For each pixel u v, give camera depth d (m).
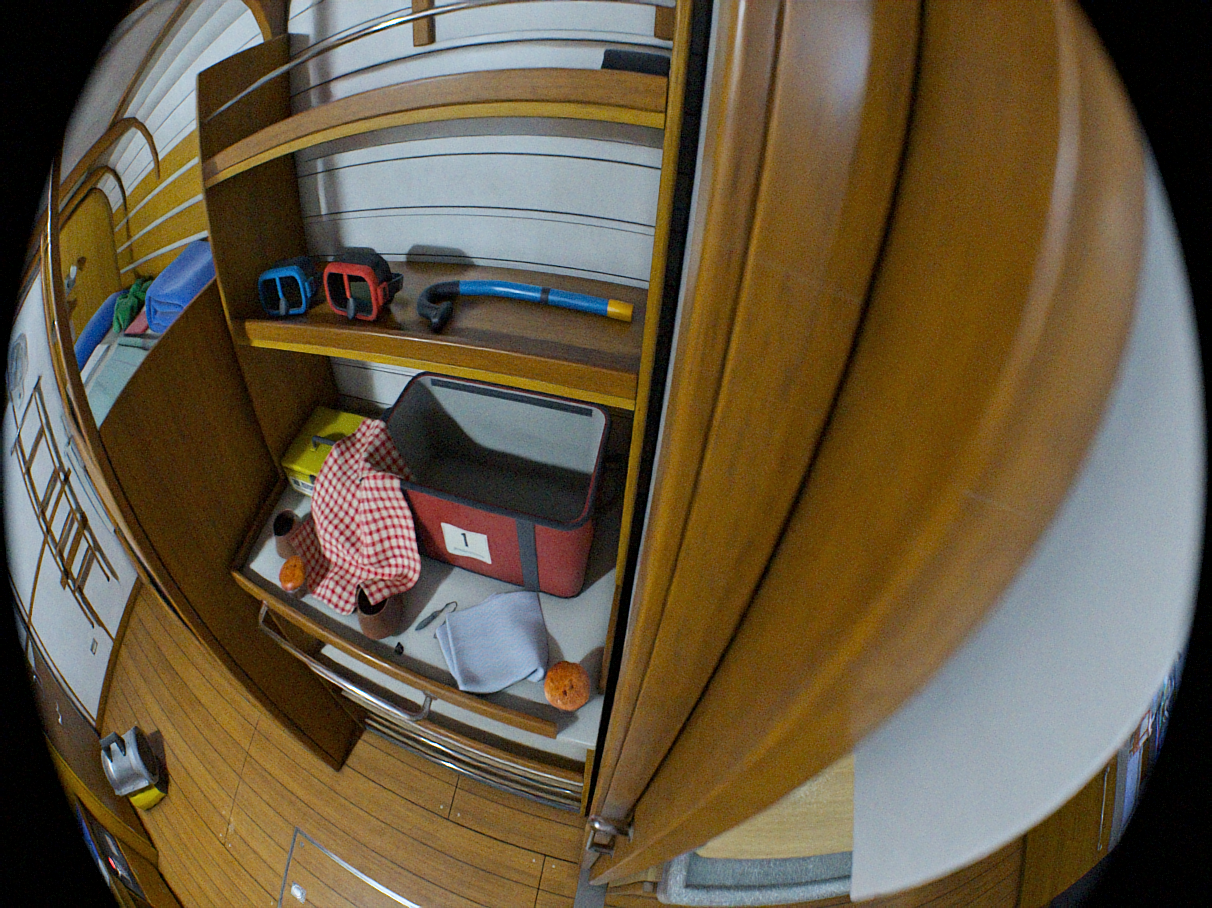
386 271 0.695
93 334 0.705
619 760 0.284
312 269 0.726
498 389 0.947
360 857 1.098
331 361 1.090
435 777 1.369
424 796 1.314
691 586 0.149
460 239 0.835
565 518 0.991
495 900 1.113
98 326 0.737
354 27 0.558
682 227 0.750
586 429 0.962
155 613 1.385
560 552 0.779
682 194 0.714
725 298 0.094
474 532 0.800
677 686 0.196
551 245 0.817
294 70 0.598
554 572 0.822
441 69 0.626
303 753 1.289
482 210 0.793
